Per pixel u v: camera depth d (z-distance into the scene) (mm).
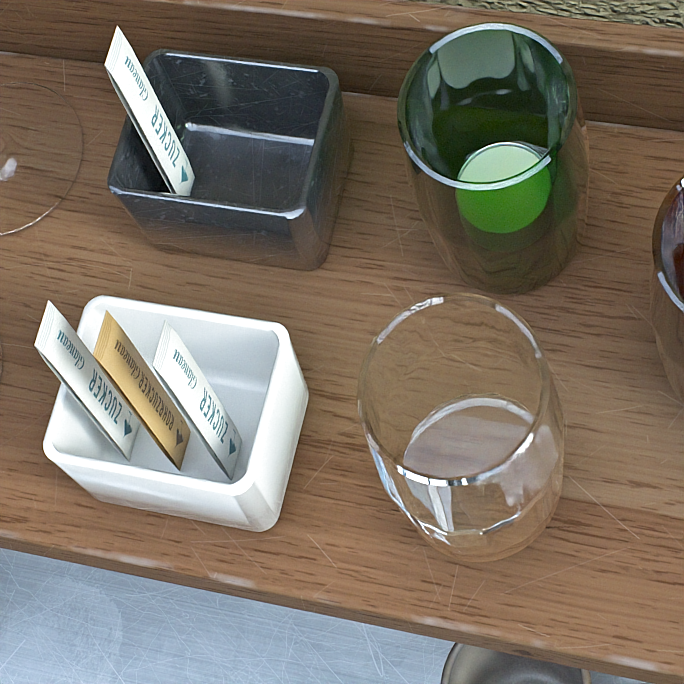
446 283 669
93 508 661
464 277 668
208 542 645
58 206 719
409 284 672
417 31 661
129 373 584
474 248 673
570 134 684
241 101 692
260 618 1032
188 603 1045
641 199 667
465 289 666
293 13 674
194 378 585
